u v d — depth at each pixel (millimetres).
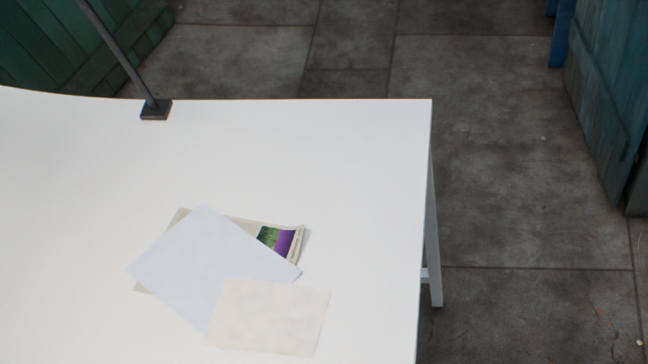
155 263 1082
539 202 2269
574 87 2409
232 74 2664
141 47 2676
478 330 2011
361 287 1049
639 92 1804
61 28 2347
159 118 1255
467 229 2216
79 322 1028
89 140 1237
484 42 2724
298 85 2616
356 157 1196
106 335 1015
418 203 1136
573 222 2219
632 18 1766
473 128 2463
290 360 984
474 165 2366
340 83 2615
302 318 1020
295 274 1058
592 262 2132
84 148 1227
